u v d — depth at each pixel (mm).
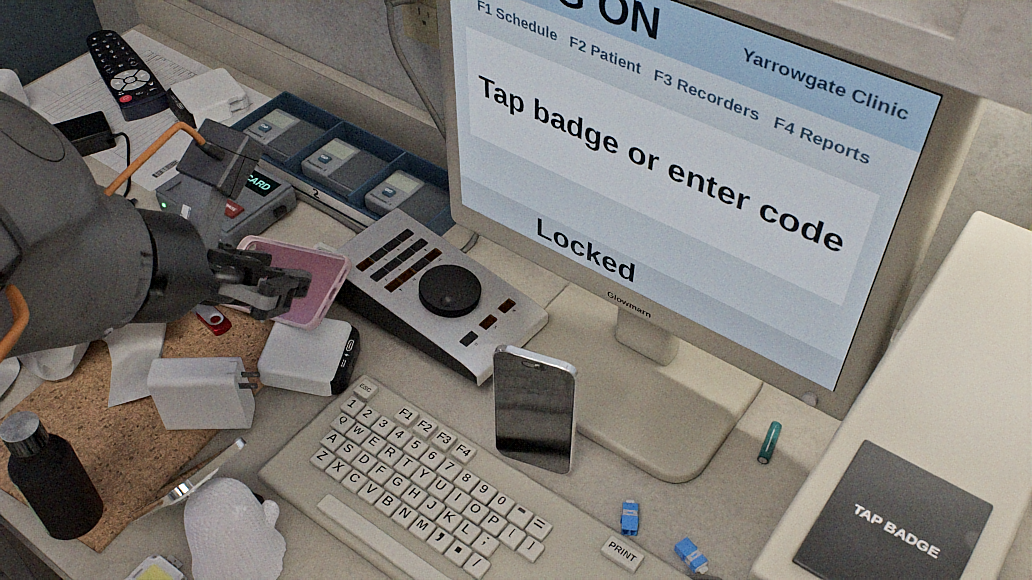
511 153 834
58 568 822
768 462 878
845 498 510
